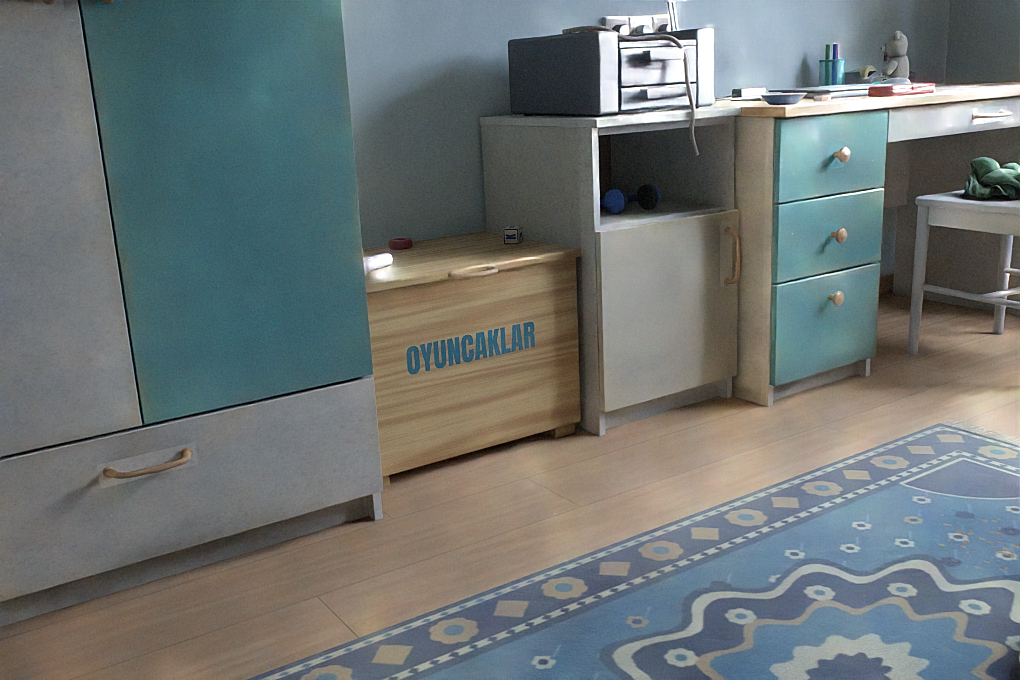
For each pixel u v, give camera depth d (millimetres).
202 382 1715
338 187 1785
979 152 3266
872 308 2648
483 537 1888
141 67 1565
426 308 2101
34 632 1633
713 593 1630
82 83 1523
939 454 2149
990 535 1777
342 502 1912
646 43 2263
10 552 1594
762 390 2525
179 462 1676
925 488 1984
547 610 1604
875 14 3342
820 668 1416
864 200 2545
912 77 3380
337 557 1838
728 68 3023
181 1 1579
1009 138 3174
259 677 1473
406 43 2427
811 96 2642
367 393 1897
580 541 1852
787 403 2539
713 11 2948
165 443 1700
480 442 2244
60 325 1571
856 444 2248
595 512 1970
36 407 1575
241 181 1686
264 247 1730
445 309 2127
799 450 2230
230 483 1778
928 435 2265
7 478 1571
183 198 1639
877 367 2795
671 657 1459
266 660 1520
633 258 2305
